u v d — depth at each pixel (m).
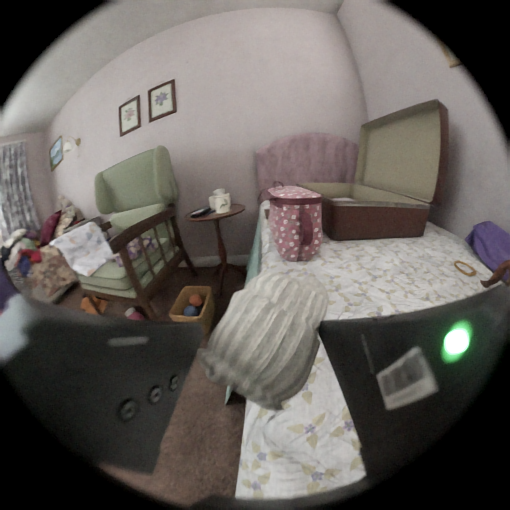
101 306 0.951
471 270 0.147
